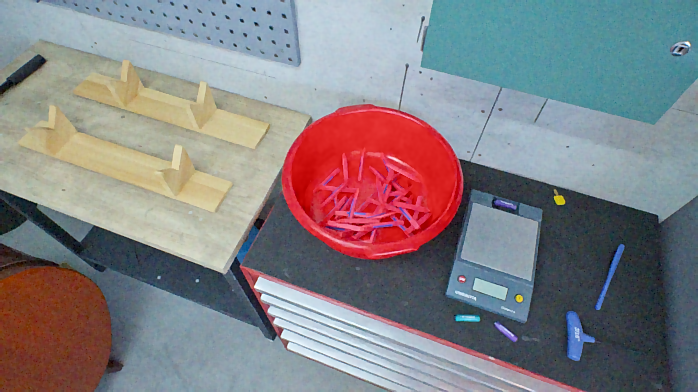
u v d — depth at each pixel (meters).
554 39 0.577
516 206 0.968
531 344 0.810
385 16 0.823
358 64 0.947
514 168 1.041
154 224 0.948
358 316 0.862
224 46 1.023
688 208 0.914
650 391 0.765
